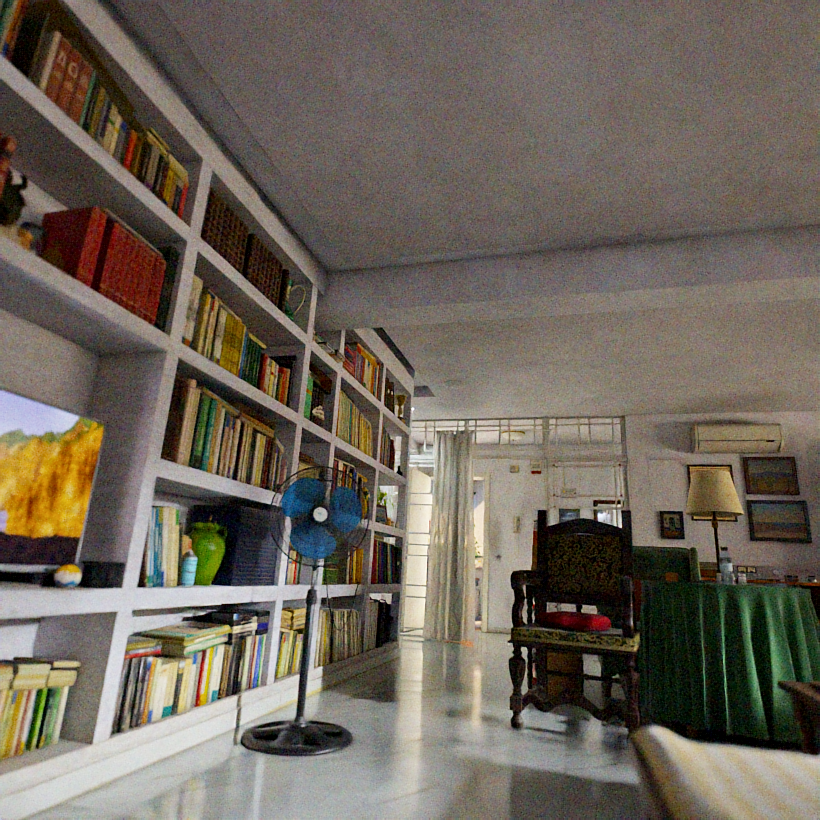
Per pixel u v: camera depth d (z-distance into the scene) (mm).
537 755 2328
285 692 2916
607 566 3198
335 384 3679
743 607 2709
